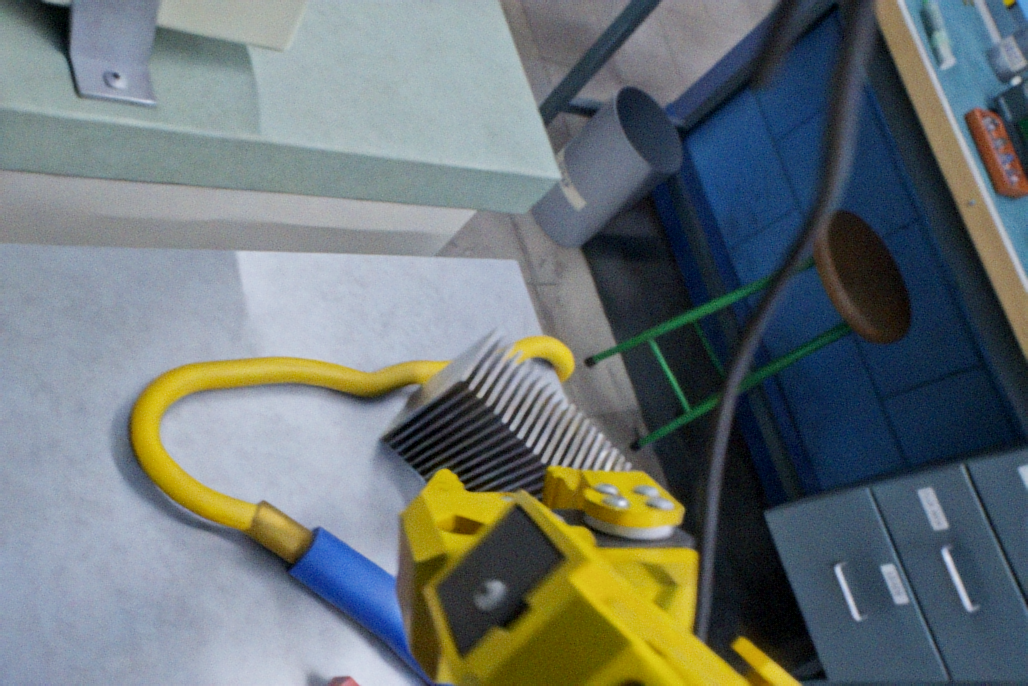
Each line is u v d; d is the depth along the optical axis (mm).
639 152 1716
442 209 339
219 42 255
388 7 307
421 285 314
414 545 149
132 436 217
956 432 1573
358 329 289
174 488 216
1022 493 1021
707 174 1940
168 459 217
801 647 1847
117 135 231
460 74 320
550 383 247
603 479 168
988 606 1079
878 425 1697
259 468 250
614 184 1598
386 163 287
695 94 1937
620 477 170
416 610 145
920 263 1572
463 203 335
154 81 236
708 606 1703
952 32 1124
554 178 337
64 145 229
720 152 1899
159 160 248
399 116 292
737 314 1933
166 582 223
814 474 1842
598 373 1735
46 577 207
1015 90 1077
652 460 1748
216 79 249
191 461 238
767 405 1720
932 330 1575
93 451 223
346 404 276
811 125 1705
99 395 229
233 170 265
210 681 222
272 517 227
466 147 308
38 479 213
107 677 207
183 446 238
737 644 120
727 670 108
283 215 307
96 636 209
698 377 1951
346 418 274
